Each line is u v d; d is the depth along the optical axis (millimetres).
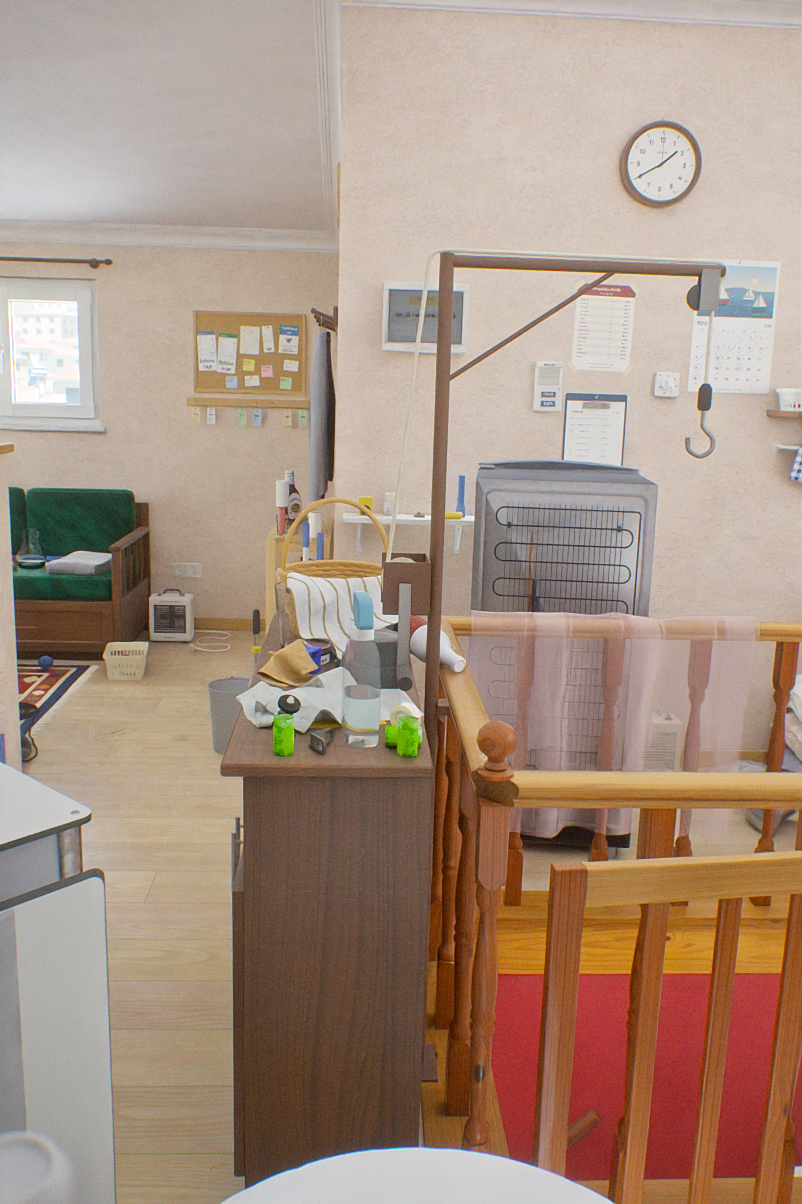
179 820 3344
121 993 2384
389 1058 1725
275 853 1641
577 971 1431
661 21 3424
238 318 5620
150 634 5625
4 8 3525
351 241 3523
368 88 3427
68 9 3527
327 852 1645
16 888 1215
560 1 3378
